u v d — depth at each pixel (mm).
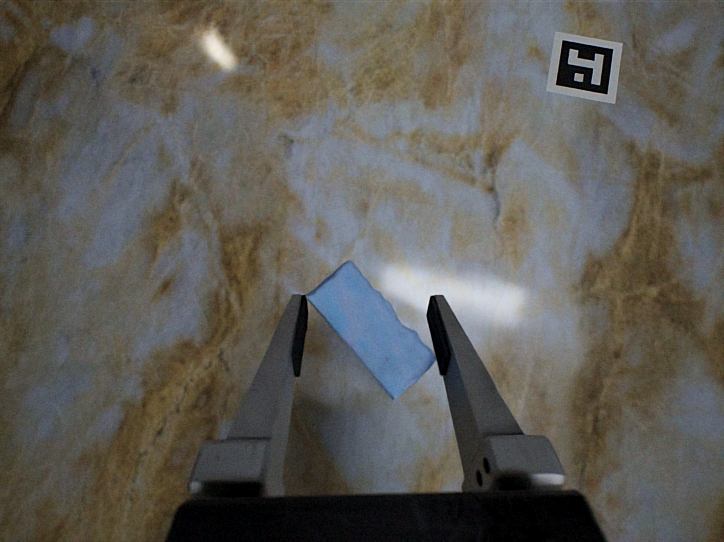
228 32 379
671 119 357
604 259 336
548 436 314
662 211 343
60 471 315
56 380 327
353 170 353
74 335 333
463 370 113
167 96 369
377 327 133
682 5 376
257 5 383
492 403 102
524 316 330
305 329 143
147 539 306
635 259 336
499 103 362
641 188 346
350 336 133
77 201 353
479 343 327
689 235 339
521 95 363
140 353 330
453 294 334
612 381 320
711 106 358
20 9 387
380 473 311
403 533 63
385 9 380
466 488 103
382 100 364
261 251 342
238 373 326
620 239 339
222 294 337
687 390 318
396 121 361
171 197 352
